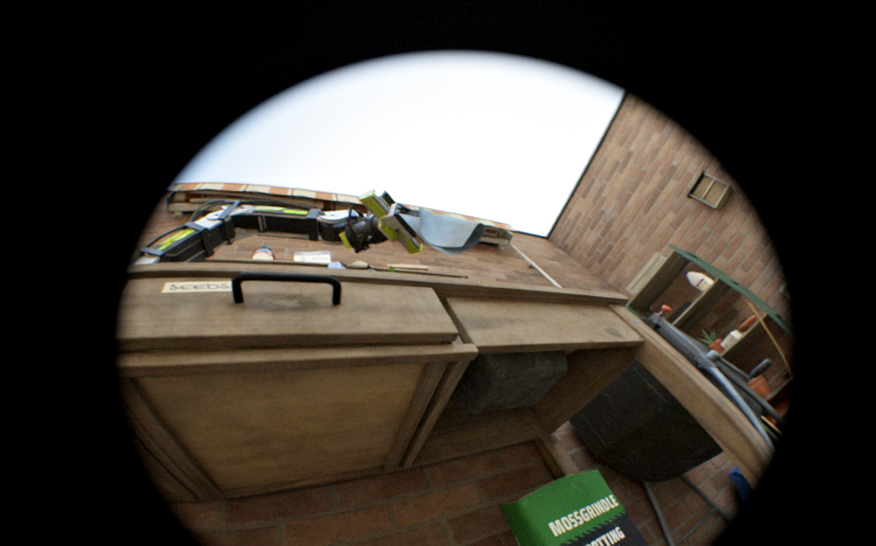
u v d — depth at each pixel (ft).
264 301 0.983
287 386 1.095
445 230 1.692
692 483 2.918
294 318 0.963
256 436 1.282
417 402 1.430
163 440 1.011
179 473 1.232
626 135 6.864
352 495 2.041
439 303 1.310
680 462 2.423
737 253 5.106
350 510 1.964
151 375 0.746
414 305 1.238
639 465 2.604
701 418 1.542
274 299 1.007
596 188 7.986
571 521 1.660
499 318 1.492
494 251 7.155
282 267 1.136
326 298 1.099
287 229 2.168
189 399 0.963
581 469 2.820
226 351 0.850
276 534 1.684
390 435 1.724
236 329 0.849
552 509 1.703
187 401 0.966
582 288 6.985
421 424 1.721
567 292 1.828
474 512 2.207
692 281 5.601
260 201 1.988
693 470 3.233
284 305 0.998
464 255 6.357
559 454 2.645
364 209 5.845
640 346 1.878
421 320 1.168
